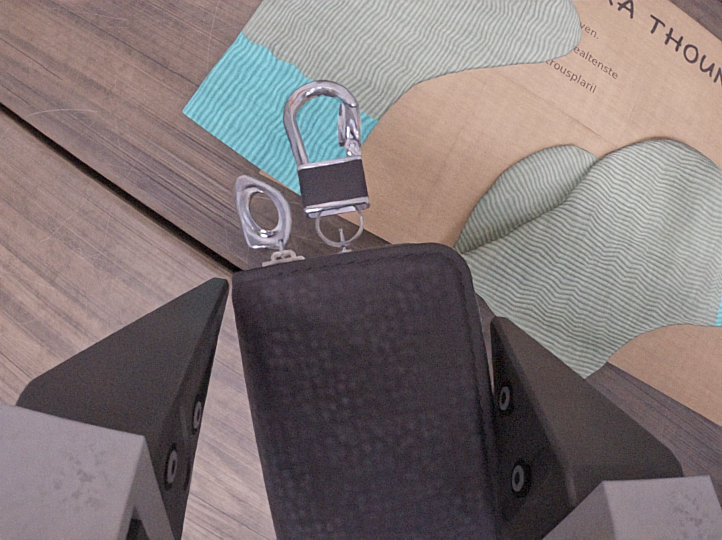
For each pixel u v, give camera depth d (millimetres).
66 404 76
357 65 201
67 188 209
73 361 87
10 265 210
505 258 199
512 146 208
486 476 111
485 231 206
